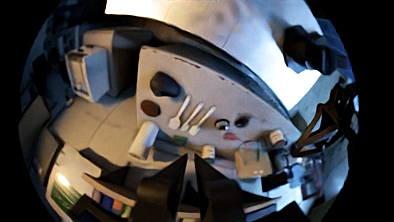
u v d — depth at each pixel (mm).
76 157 285
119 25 773
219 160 779
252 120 475
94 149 473
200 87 399
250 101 401
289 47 181
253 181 737
